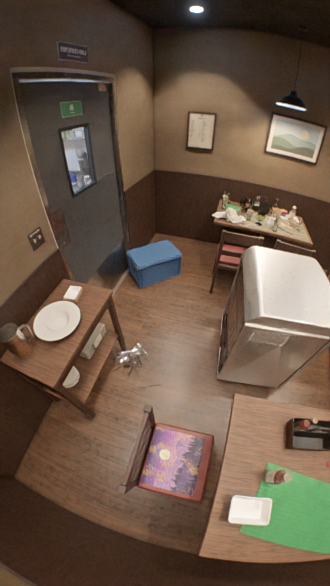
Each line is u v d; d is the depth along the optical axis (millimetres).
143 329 2229
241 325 1351
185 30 1340
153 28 1368
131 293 2573
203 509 1162
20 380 1271
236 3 719
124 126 1724
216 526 638
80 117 1218
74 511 1108
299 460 803
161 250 2635
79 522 973
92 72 1064
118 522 1086
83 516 1091
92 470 1333
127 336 2167
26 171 966
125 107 1616
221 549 564
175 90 1914
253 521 614
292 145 1993
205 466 1024
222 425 1591
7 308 1087
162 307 2433
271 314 1141
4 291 1055
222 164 2449
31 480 1217
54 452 1393
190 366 1956
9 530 525
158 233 3510
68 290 1390
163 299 2515
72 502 1152
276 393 1757
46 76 776
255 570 703
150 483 961
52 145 1101
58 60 774
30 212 1095
